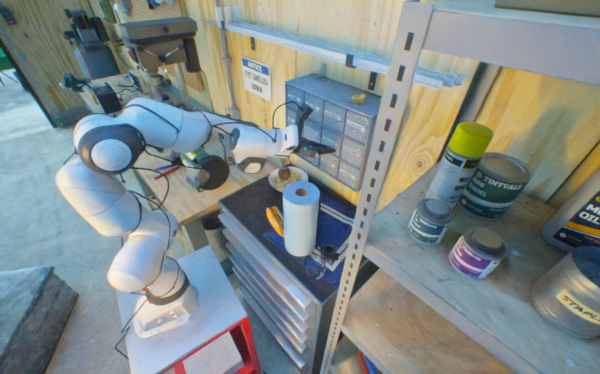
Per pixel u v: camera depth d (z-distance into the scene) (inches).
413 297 36.03
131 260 26.79
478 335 17.72
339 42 36.48
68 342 64.62
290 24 41.58
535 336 16.91
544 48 9.60
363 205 20.39
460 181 21.88
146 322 34.26
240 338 57.97
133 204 26.51
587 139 22.66
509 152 27.30
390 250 21.82
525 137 25.77
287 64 46.05
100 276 78.15
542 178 26.20
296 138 30.34
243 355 55.48
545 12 10.97
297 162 57.08
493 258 18.04
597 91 21.05
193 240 55.71
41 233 90.00
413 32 12.49
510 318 17.75
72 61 137.99
